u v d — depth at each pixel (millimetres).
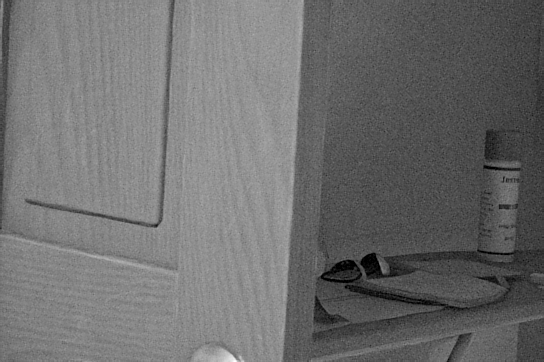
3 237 1218
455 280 1973
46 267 1179
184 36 1074
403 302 1869
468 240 2558
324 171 2243
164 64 1084
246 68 1018
